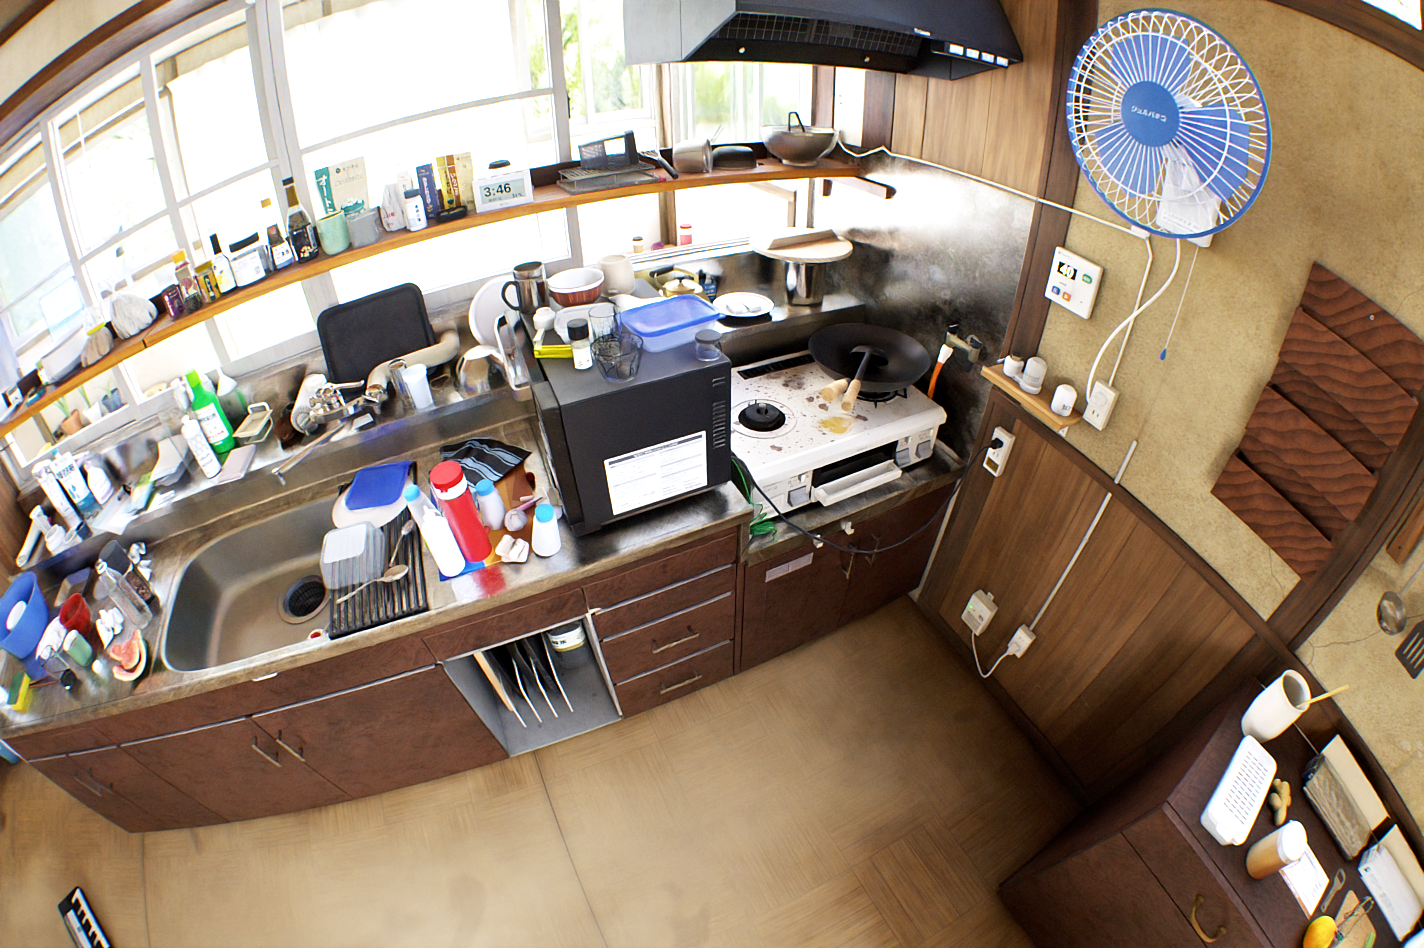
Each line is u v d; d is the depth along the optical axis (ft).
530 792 4.882
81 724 2.264
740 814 4.746
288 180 3.230
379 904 3.713
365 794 4.351
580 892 4.107
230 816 3.706
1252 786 1.803
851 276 5.983
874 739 5.286
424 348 4.946
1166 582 3.263
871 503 4.804
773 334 5.662
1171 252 2.615
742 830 4.617
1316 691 1.942
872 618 6.489
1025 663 4.967
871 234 5.427
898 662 5.992
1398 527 1.375
